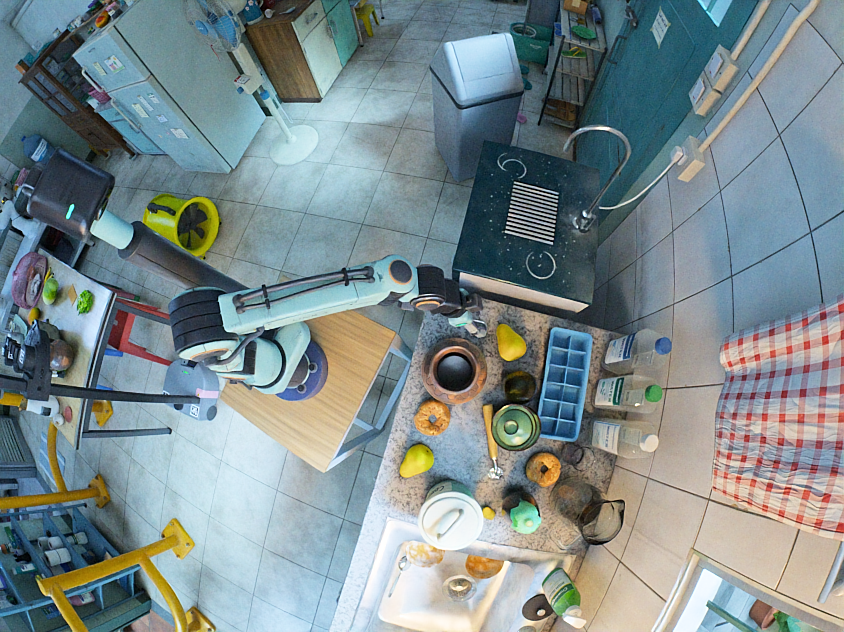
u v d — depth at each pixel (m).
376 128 2.101
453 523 0.531
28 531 0.904
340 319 0.850
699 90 0.490
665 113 0.732
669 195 0.696
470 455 0.723
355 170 2.006
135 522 1.445
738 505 0.260
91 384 1.044
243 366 0.518
